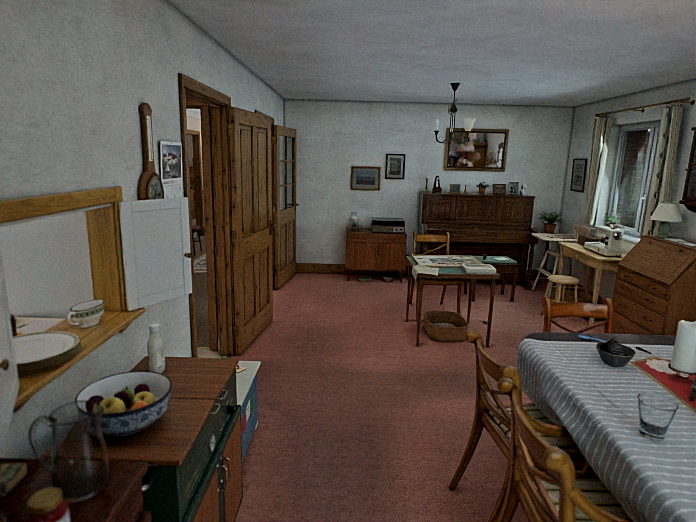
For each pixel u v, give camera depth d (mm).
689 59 3295
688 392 1860
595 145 5409
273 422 2939
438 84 4690
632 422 1634
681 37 2738
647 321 3850
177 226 2109
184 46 2592
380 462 2581
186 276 2188
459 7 2309
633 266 4077
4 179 1281
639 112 4781
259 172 4101
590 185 5498
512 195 6134
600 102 5547
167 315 2459
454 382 3533
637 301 4000
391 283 6283
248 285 3993
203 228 9527
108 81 1806
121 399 1472
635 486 1373
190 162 12109
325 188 6463
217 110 3457
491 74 4070
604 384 1910
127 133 1969
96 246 1896
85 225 2026
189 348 2814
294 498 2292
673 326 3638
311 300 5447
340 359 3880
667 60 3345
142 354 2173
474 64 3667
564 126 6249
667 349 2292
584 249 5067
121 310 1959
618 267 4298
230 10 2459
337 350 4059
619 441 1514
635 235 4985
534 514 1637
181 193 2588
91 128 1698
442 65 3740
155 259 2031
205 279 6228
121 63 1902
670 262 3723
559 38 2833
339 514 2197
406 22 2588
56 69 1490
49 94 1460
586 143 5853
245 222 3836
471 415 3082
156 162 2267
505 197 6113
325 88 5178
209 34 2966
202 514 1548
